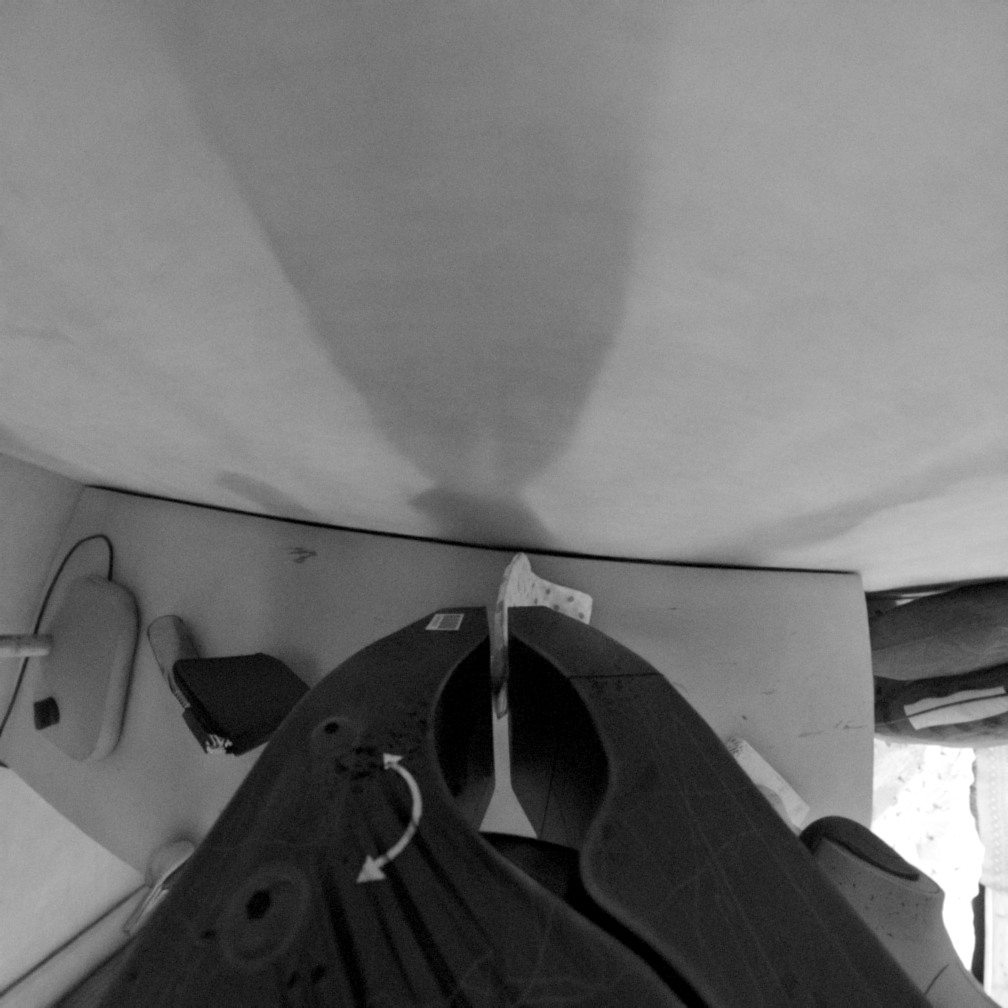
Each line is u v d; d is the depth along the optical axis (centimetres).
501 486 14.2
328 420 9.8
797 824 14.9
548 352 6.4
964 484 6.3
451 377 7.6
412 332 6.1
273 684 17.4
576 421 8.9
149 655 20.1
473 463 12.3
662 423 8.2
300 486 17.0
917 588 41.5
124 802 14.2
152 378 6.9
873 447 6.4
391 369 7.4
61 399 7.3
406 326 6.0
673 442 9.0
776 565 24.8
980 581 28.6
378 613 23.6
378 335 6.2
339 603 23.7
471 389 8.0
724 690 21.6
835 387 5.0
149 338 5.2
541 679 5.8
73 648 15.4
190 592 22.9
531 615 8.3
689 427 8.1
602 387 7.3
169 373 6.8
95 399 7.6
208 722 10.4
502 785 19.1
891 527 11.9
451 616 8.2
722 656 22.7
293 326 5.7
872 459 6.9
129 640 19.2
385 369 7.4
